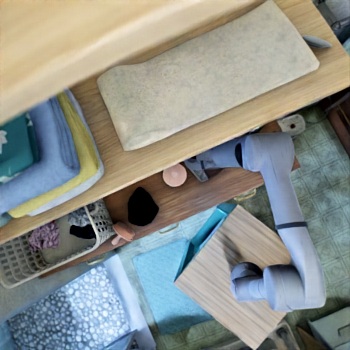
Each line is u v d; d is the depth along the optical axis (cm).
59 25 9.4
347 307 134.6
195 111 35.8
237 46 36.3
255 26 36.3
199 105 35.8
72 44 9.2
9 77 9.4
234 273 74.0
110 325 160.0
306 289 30.0
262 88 34.9
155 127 34.0
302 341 143.1
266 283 34.2
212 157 56.1
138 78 36.7
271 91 37.0
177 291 155.6
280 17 35.9
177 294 155.3
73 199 39.1
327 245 148.1
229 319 73.8
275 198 34.1
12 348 164.0
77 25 9.2
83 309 163.7
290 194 33.4
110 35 9.1
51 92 10.6
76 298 165.2
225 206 107.8
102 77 36.6
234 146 48.8
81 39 9.1
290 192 33.6
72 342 161.9
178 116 35.9
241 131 36.9
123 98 34.1
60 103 33.7
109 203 86.9
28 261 80.3
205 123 37.7
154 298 156.9
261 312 72.8
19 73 9.3
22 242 88.0
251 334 72.4
